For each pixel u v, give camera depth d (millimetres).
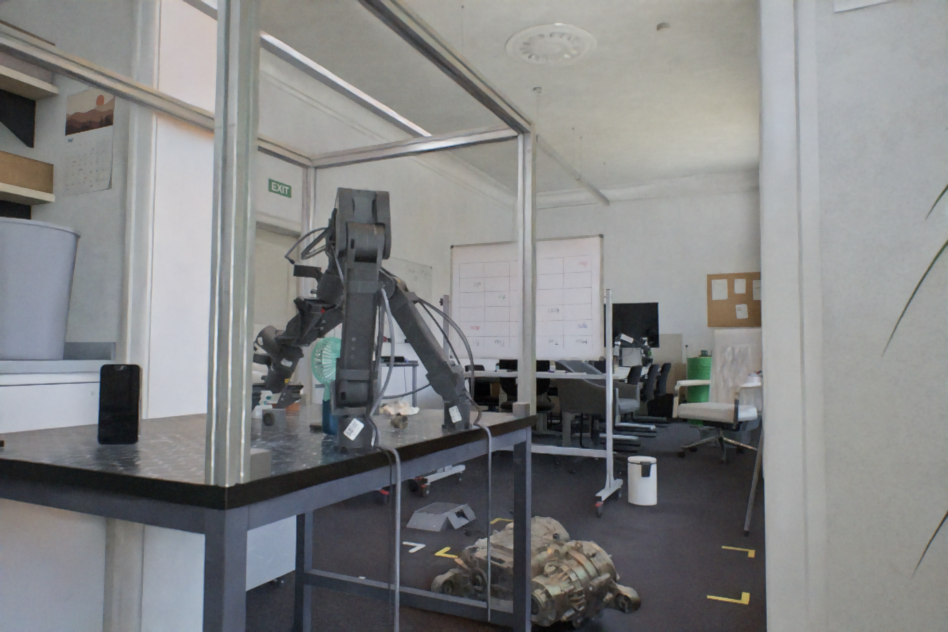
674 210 9887
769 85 1052
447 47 1353
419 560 2864
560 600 2063
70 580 1614
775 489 1019
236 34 833
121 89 1526
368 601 2388
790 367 1016
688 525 3482
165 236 1717
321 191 6405
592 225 10429
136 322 1674
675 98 6697
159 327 1696
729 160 8817
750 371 5851
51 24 1926
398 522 1072
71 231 1651
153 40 1705
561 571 2150
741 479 4781
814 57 1020
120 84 1533
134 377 1158
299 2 4906
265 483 861
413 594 1879
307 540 2075
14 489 1011
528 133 1801
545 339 4096
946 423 941
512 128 1763
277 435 1306
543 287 4119
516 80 6281
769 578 1029
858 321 995
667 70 6039
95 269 1783
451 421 1426
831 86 1027
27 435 1281
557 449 4018
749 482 4670
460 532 3318
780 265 1030
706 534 3309
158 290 1695
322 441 1221
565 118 7285
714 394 6092
